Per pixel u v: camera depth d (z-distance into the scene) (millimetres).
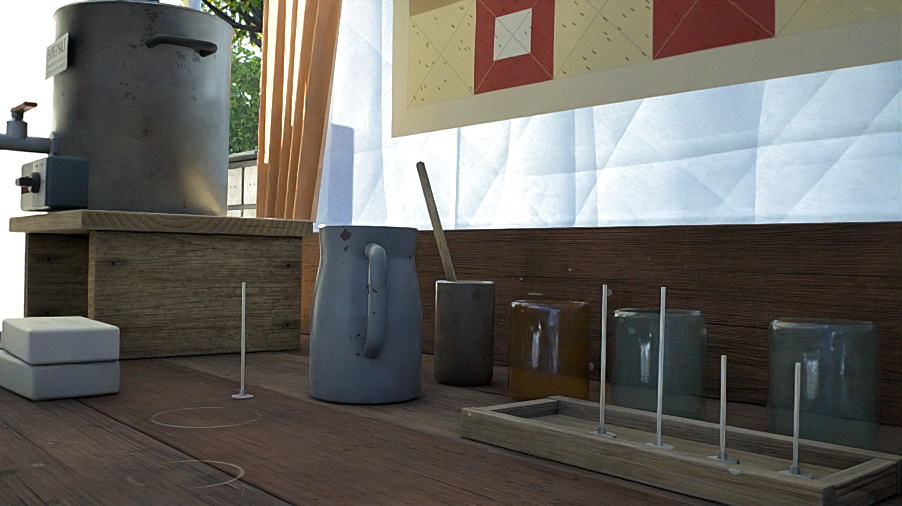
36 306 1173
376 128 1428
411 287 733
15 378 708
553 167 1124
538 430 531
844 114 812
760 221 873
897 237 645
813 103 833
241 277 1055
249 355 1035
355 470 491
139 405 680
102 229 935
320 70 1418
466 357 820
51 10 1768
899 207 772
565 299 907
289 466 496
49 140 1045
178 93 1046
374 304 659
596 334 873
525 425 539
